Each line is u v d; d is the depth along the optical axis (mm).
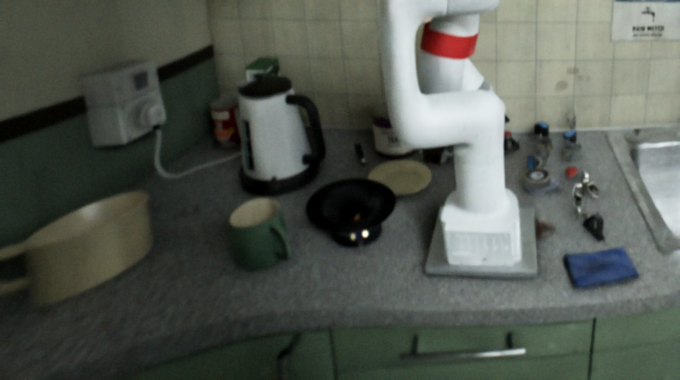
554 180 967
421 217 796
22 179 658
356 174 912
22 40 642
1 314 579
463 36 723
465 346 645
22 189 660
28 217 671
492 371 665
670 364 727
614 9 1165
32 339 542
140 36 794
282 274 597
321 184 852
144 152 807
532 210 828
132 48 778
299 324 547
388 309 563
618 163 1044
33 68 652
